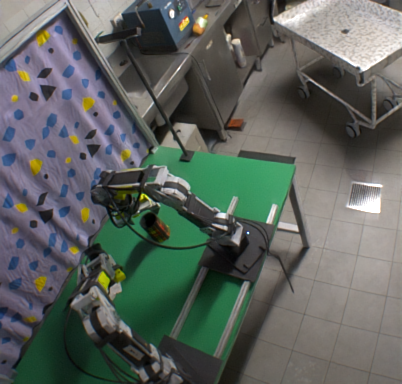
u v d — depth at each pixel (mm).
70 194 1340
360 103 2589
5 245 1072
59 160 1284
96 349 1054
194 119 2667
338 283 1680
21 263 1126
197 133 2412
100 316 734
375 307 1519
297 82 3016
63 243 1303
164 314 1098
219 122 2579
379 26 2092
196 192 1468
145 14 2093
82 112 1370
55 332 1139
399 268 1619
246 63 3176
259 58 3234
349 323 1507
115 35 1194
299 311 1638
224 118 2638
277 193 1337
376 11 2167
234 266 1137
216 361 911
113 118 1537
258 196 1355
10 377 1006
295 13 2486
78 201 1379
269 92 3035
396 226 1797
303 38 2135
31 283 1159
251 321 1675
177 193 967
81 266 1081
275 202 1309
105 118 1480
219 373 908
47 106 1222
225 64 2592
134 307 1147
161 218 1420
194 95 2446
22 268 1127
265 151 2545
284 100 2895
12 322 1086
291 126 2648
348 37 2105
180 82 2214
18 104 1114
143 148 1708
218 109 2545
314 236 1931
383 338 1394
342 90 2760
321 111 2663
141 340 804
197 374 886
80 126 1370
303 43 2171
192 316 1067
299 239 1949
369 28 2109
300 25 2388
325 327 1533
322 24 2311
